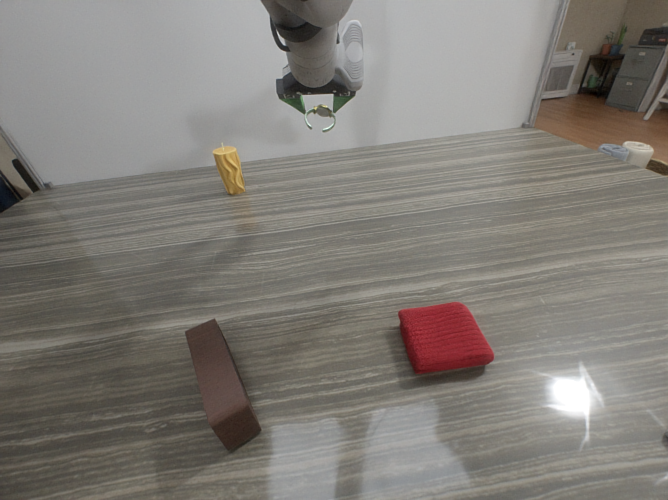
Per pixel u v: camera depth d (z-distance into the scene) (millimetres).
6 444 373
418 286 537
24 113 983
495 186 826
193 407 392
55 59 915
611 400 357
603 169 856
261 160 1163
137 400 406
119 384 428
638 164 1761
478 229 666
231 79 1004
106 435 372
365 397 384
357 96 1085
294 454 338
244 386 407
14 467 351
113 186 1067
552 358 406
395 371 409
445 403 370
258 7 907
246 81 1013
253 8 907
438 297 512
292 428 361
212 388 333
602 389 368
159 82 983
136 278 624
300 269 604
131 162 1113
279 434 357
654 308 458
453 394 378
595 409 350
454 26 1001
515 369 398
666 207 675
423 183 879
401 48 1017
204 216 824
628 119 3599
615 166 866
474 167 942
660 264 532
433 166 975
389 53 1021
